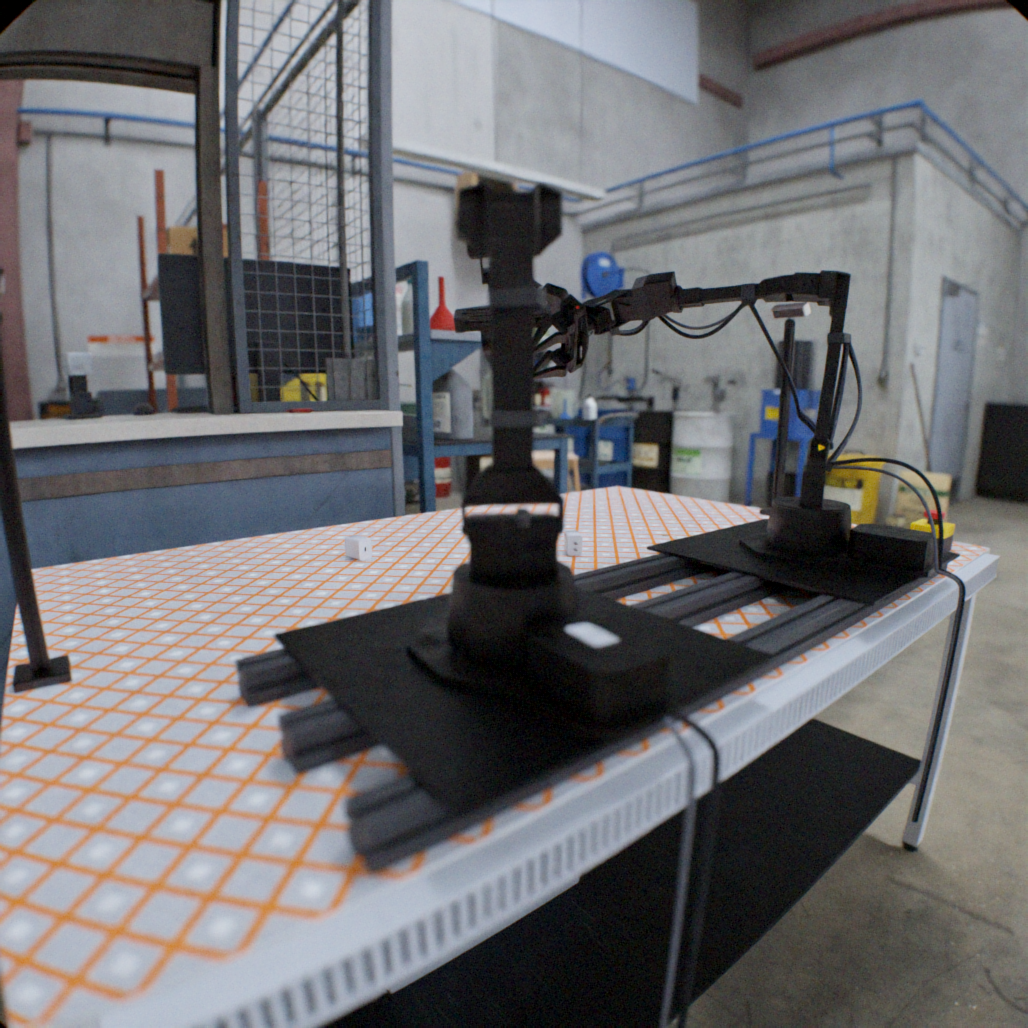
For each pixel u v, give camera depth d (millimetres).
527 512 588
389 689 546
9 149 3465
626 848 1126
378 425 1652
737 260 5705
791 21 7894
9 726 541
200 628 805
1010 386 6678
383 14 1632
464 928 385
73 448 1289
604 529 1391
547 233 559
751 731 585
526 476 587
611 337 7080
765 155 8662
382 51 1655
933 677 2263
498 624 571
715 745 454
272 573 1057
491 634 575
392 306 1831
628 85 7284
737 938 912
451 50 5834
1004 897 1185
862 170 4643
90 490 1319
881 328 4760
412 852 401
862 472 4652
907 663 2395
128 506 1380
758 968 1087
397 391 1890
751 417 5842
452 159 4634
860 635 783
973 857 1322
